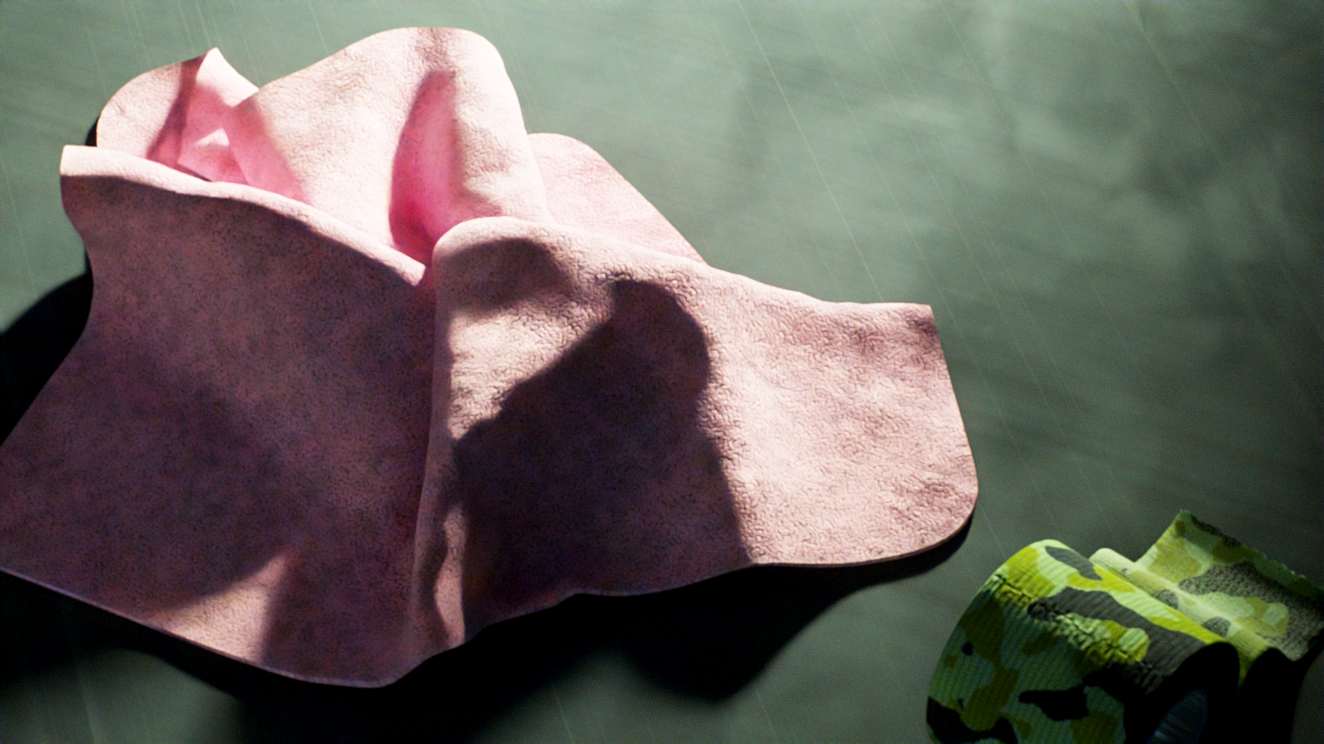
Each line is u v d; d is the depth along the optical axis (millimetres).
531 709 866
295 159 963
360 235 933
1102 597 798
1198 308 919
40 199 1003
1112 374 909
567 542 893
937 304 932
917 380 912
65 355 963
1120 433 896
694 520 884
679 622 877
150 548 913
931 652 861
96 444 938
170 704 882
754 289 920
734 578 883
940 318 929
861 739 847
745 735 852
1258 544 867
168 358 953
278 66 1025
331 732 870
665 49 1007
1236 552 864
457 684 874
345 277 929
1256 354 906
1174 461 888
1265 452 885
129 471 930
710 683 864
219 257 940
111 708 883
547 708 866
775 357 915
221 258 939
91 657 895
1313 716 833
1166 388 903
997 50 989
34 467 936
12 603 910
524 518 890
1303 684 839
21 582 914
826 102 985
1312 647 845
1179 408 898
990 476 893
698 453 889
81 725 881
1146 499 881
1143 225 940
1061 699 786
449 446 879
